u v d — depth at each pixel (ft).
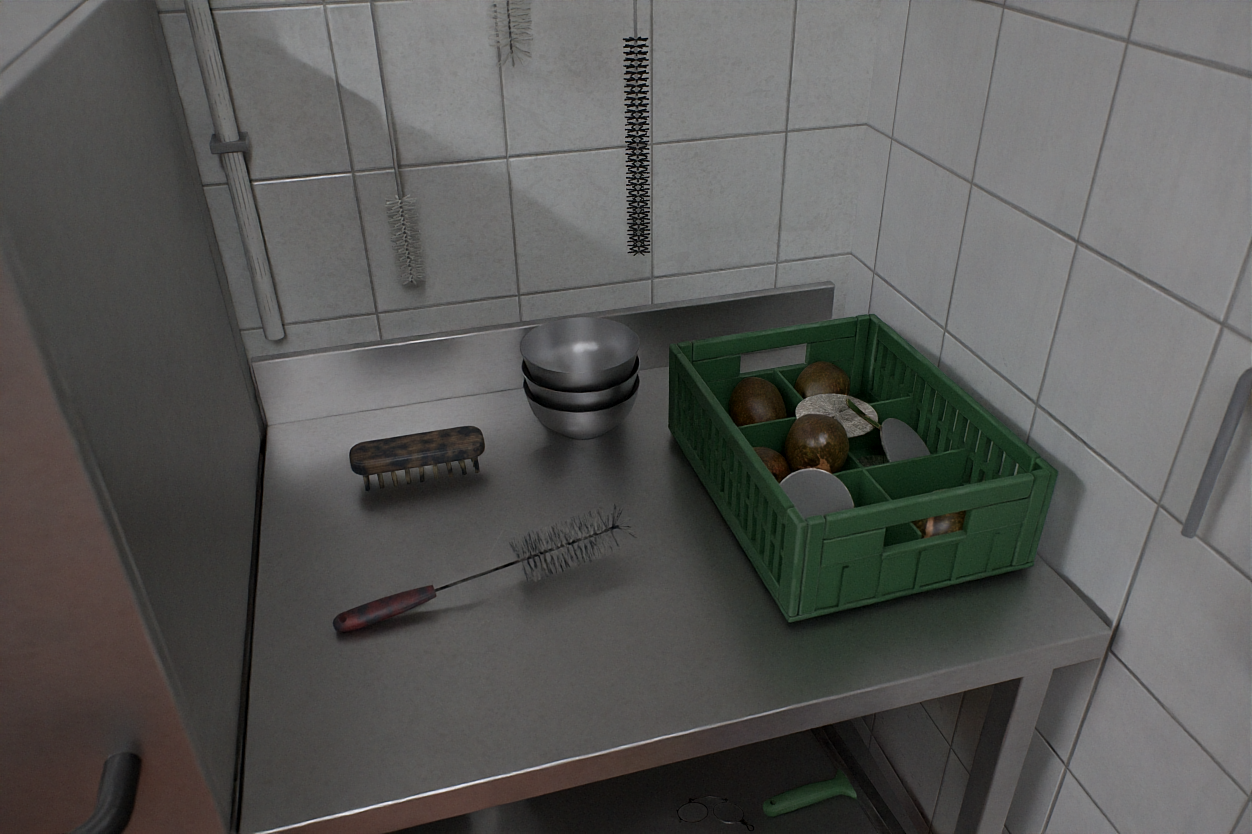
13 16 2.602
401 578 3.581
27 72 2.044
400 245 4.113
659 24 4.097
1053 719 3.904
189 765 2.474
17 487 1.962
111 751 2.381
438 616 3.410
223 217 4.016
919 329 4.430
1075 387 3.465
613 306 4.737
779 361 4.954
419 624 3.378
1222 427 2.722
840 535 3.173
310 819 2.729
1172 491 3.096
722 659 3.227
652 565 3.630
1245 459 2.805
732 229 4.697
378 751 2.924
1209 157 2.763
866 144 4.633
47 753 2.331
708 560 3.651
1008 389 3.850
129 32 3.036
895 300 4.598
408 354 4.497
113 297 2.383
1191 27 2.753
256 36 3.704
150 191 2.970
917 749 5.109
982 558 3.463
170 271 3.069
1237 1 2.599
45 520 2.016
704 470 3.958
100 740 2.354
